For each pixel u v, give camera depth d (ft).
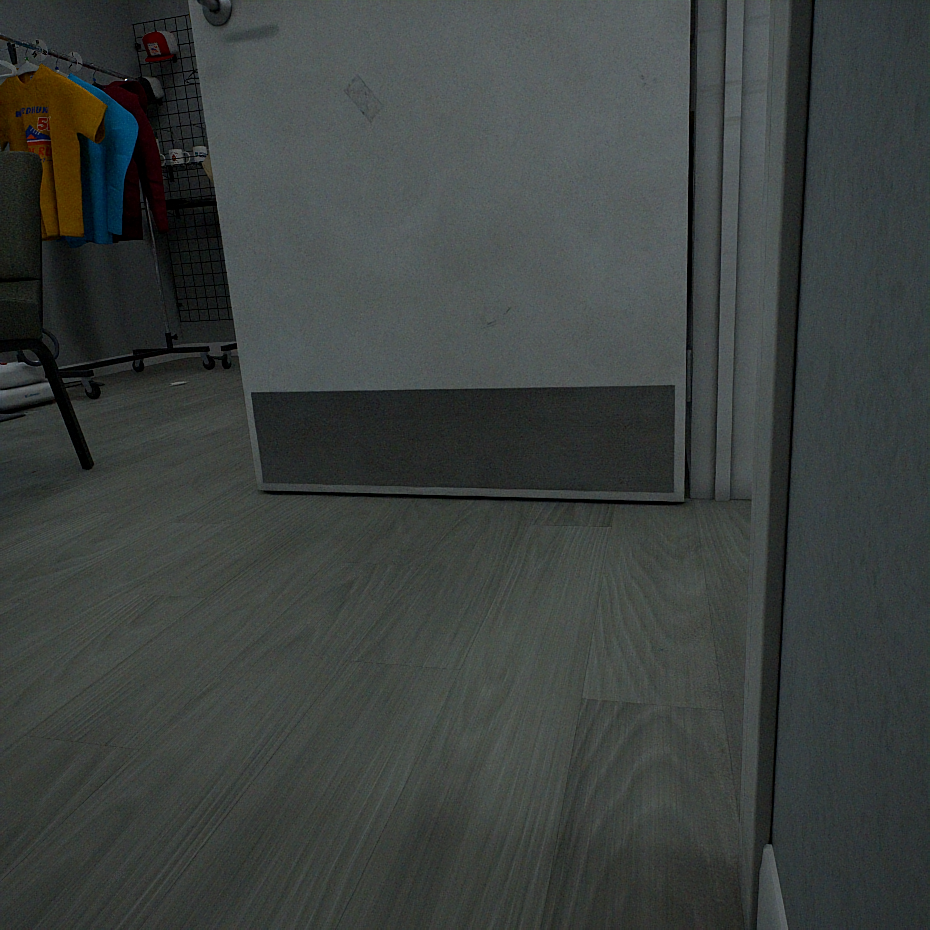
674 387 4.500
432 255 4.715
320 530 4.698
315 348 5.123
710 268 4.430
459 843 2.064
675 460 4.619
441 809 2.199
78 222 11.348
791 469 1.374
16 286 6.115
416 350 4.915
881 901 0.815
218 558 4.334
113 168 11.591
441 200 4.606
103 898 1.958
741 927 1.751
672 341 4.436
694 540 4.127
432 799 2.243
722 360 4.514
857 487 0.918
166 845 2.129
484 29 4.276
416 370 4.953
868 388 0.872
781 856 1.471
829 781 1.063
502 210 4.517
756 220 4.300
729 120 4.166
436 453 5.068
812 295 1.191
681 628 3.167
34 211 6.177
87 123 10.845
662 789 2.220
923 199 0.692
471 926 1.801
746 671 1.725
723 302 4.426
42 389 10.784
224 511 5.223
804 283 1.257
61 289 13.318
